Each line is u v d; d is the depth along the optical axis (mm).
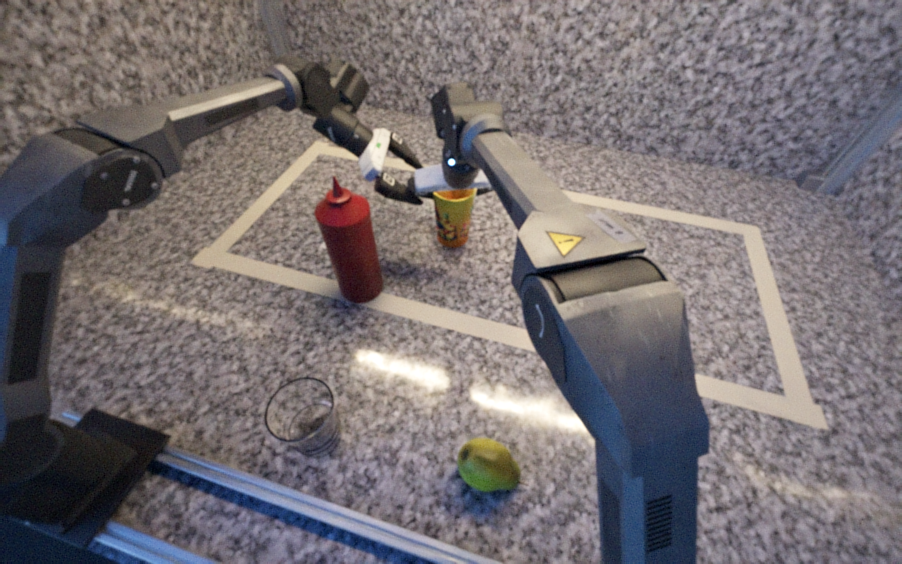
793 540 468
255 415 545
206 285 693
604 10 828
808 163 936
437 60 1002
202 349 609
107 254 734
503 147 361
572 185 929
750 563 451
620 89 932
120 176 350
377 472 502
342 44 1041
